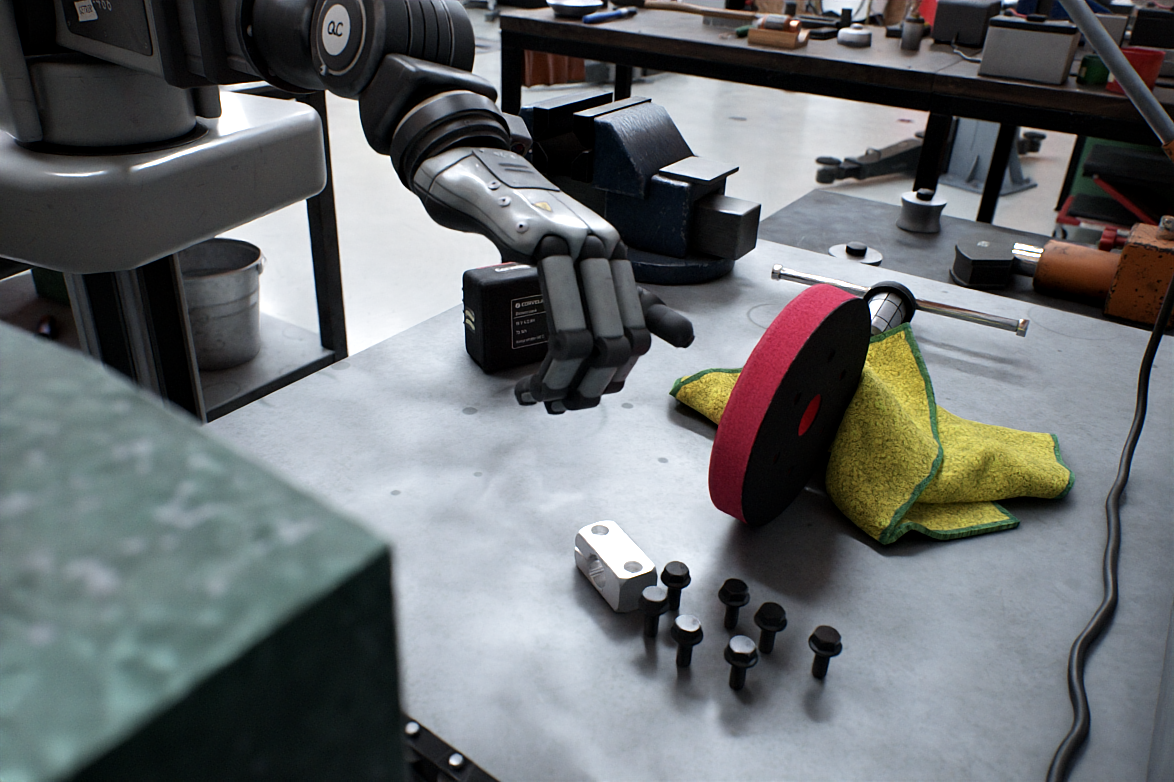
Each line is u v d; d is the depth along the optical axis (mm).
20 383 170
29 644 121
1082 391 782
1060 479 631
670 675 480
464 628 504
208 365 2299
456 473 634
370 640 149
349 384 738
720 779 426
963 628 521
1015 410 748
